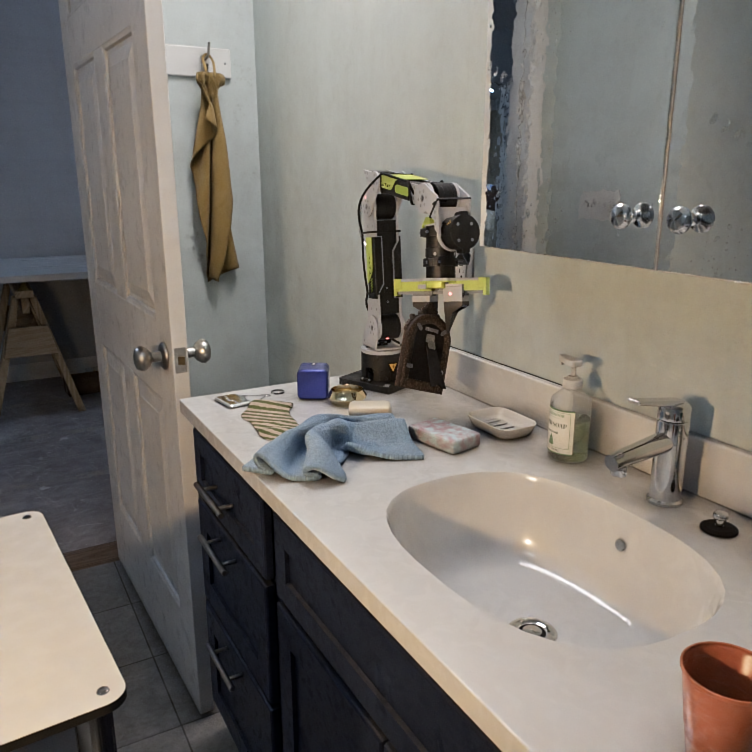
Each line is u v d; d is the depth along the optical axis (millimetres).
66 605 785
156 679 1975
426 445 1288
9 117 4432
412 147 1666
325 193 2091
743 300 1001
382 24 1708
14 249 4612
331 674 1029
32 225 4630
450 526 1159
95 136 1935
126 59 1563
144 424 1919
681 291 1086
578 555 1109
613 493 1095
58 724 617
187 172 2396
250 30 2389
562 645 743
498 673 701
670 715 647
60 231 4718
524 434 1319
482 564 1149
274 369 2650
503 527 1178
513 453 1251
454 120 1515
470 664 714
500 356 1486
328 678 1035
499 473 1174
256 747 1458
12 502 3031
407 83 1649
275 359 2627
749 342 1001
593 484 1127
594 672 703
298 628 1131
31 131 4506
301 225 2269
